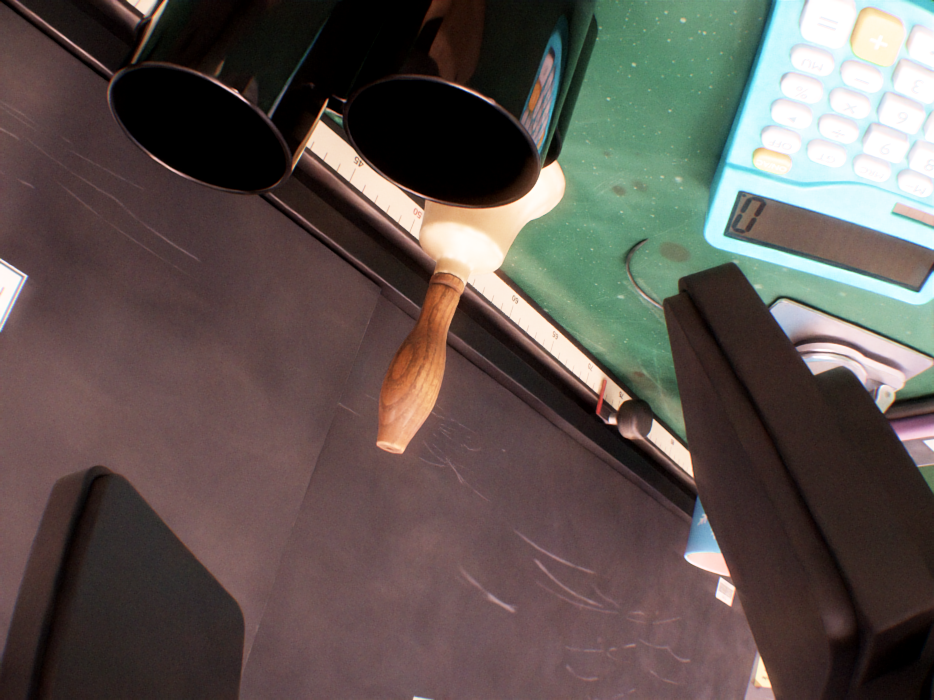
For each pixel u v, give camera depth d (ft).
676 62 0.948
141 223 1.052
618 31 0.932
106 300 1.010
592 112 1.096
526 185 0.675
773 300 1.399
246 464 1.174
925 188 0.880
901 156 0.850
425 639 1.488
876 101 0.810
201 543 1.106
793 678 0.171
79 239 0.979
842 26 0.720
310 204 1.265
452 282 1.196
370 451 1.405
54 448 0.942
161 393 1.070
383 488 1.424
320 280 1.295
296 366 1.253
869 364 1.415
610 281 1.534
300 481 1.249
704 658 2.474
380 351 1.432
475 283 1.565
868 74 0.766
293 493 1.237
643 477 2.054
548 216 1.389
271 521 1.202
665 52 0.938
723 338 0.191
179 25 0.523
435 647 1.508
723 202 1.054
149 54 0.516
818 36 0.747
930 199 0.910
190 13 0.527
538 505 1.775
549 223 1.409
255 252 1.199
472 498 1.606
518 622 1.709
